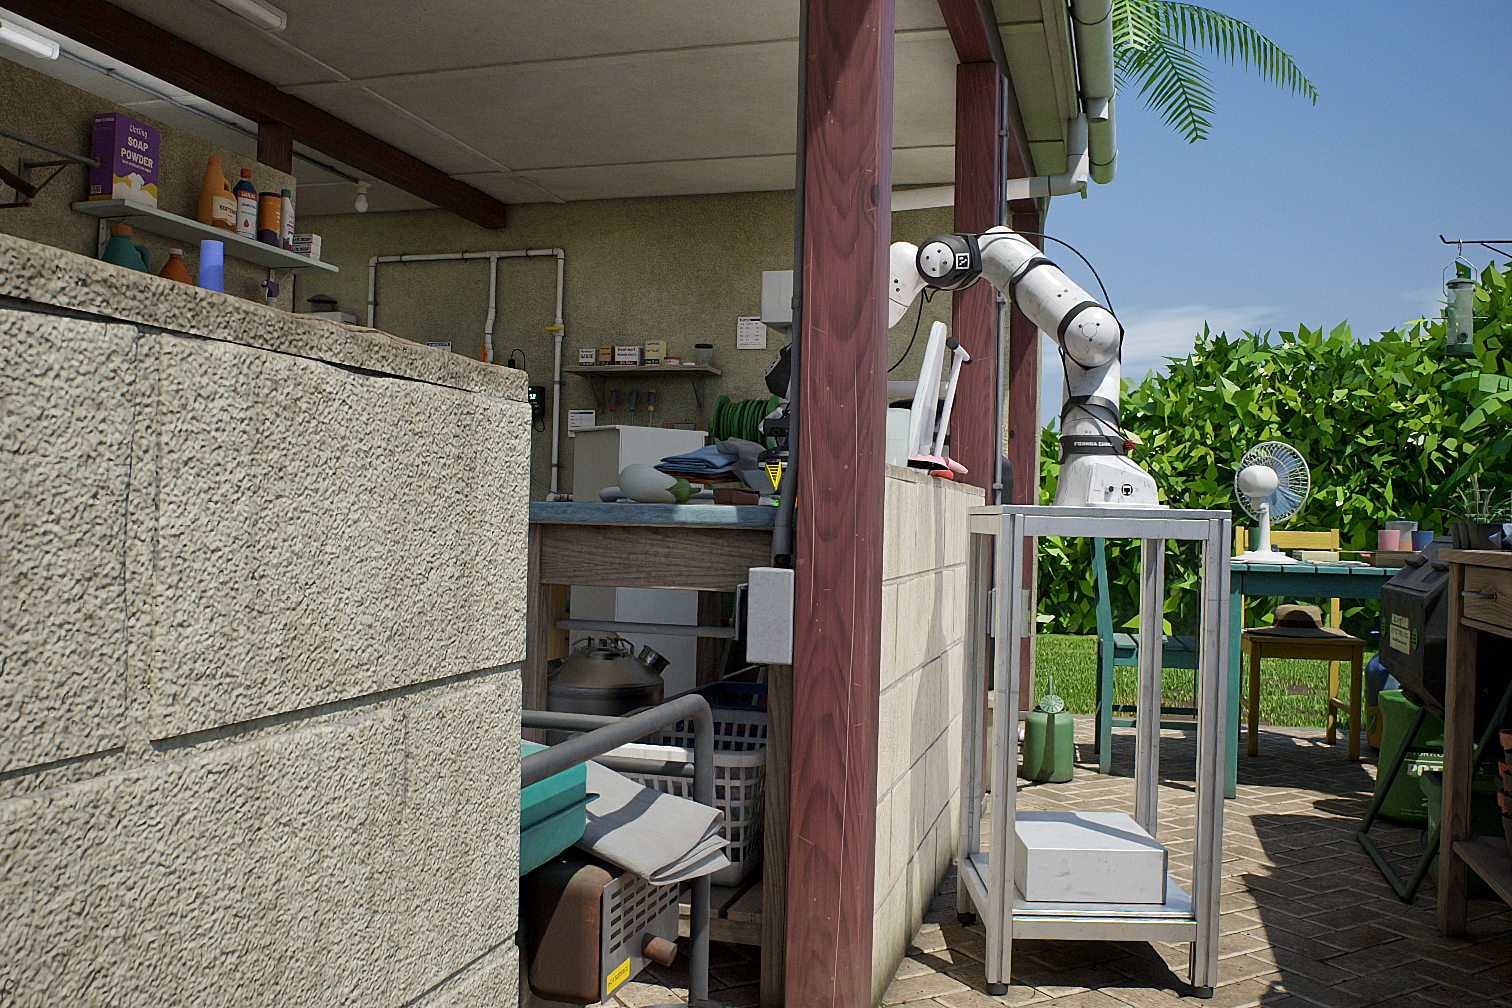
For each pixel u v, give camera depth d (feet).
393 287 20.843
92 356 1.616
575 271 19.937
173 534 1.764
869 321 6.455
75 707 1.601
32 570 1.531
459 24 12.708
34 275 1.517
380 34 13.002
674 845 5.193
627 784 5.581
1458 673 8.544
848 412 6.477
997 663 7.444
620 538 7.409
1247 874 10.103
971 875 8.329
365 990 2.235
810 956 6.484
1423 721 11.633
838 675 6.469
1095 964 8.027
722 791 8.135
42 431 1.541
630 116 15.635
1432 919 8.925
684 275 19.428
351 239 21.091
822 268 6.527
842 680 6.462
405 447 2.342
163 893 1.749
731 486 19.172
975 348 12.047
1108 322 7.772
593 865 4.947
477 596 2.623
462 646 2.565
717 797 8.148
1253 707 15.396
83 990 1.604
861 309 6.467
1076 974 7.784
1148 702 8.734
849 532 6.465
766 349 19.057
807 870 6.496
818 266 6.533
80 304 1.591
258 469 1.939
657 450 15.394
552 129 16.235
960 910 8.749
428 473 2.424
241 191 13.583
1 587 1.487
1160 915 7.454
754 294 19.122
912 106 14.979
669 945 5.151
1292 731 17.382
